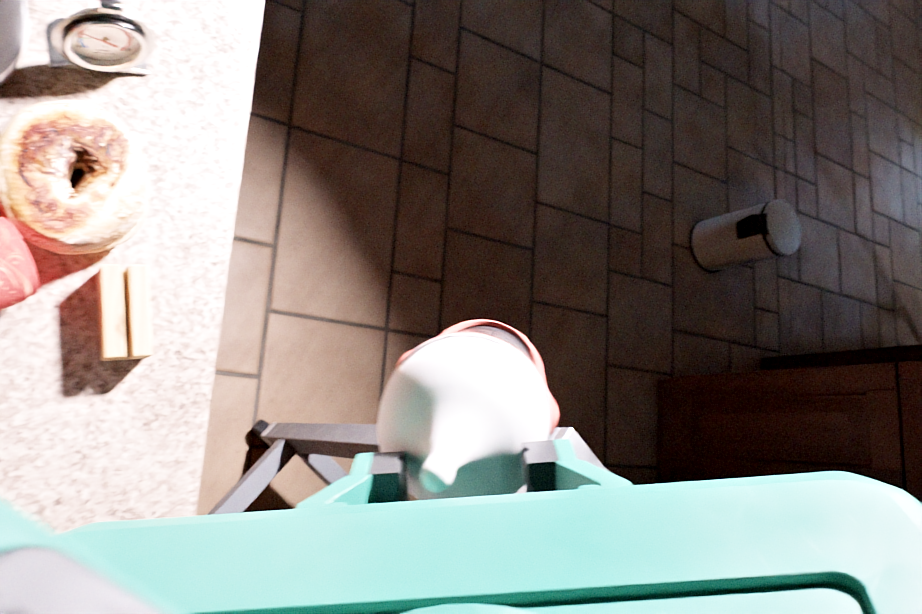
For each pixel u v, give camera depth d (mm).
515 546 141
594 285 1957
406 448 213
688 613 122
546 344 1828
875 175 2979
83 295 442
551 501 157
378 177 1617
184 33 502
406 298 1612
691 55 2363
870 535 135
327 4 1605
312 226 1507
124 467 441
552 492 162
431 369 217
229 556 146
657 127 2209
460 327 288
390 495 198
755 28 2611
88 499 428
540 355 1812
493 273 1764
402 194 1646
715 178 2346
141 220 451
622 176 2085
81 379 435
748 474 1671
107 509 433
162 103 487
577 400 1861
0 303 385
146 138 477
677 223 2199
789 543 135
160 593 135
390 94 1667
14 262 381
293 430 1199
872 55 3120
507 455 210
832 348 2600
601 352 1936
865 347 2734
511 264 1801
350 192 1570
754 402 1697
